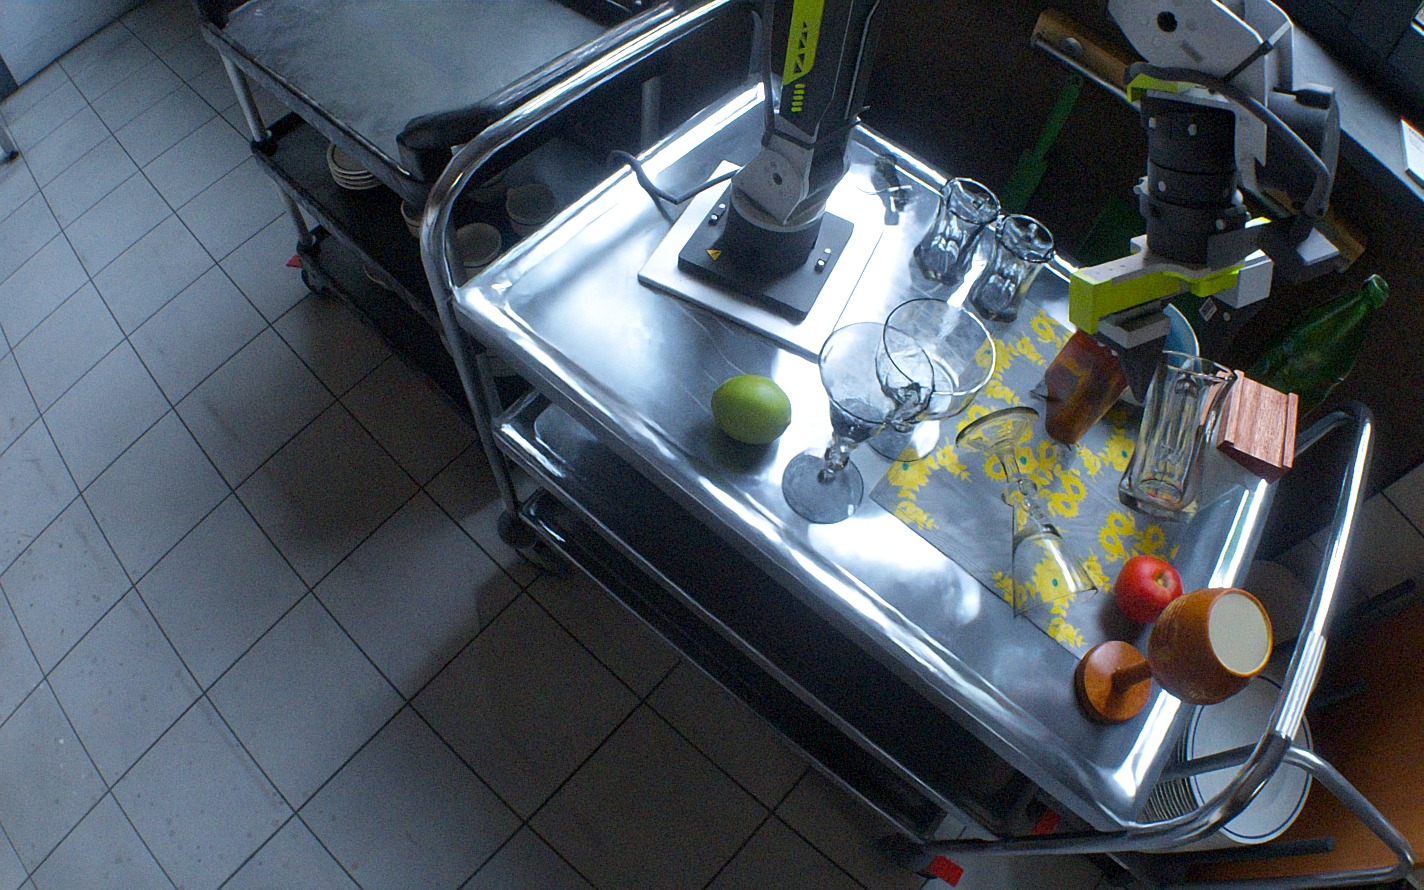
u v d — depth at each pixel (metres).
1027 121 1.086
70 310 1.668
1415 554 0.986
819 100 0.579
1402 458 0.924
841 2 0.501
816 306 0.783
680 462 0.695
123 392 1.572
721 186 0.851
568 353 0.748
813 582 0.654
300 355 1.647
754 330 0.772
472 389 0.920
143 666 1.302
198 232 1.800
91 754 1.206
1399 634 1.004
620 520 0.952
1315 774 0.648
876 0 0.530
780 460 0.712
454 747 1.308
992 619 0.657
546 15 1.046
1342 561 0.535
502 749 1.315
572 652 1.405
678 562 0.938
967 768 0.848
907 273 0.826
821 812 1.303
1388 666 0.984
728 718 1.371
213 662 1.326
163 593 1.374
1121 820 0.571
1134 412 0.768
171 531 1.435
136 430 1.531
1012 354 0.787
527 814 1.267
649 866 1.243
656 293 0.787
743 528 0.671
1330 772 0.639
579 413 0.726
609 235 0.819
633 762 1.324
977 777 0.843
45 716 1.222
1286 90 0.328
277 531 1.459
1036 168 1.006
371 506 1.501
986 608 0.661
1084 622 0.659
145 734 1.243
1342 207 0.791
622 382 0.737
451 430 1.590
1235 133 0.346
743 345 0.766
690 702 1.380
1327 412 0.708
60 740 1.206
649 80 1.043
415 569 1.451
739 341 0.768
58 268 1.729
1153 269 0.416
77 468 1.475
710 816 1.290
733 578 0.937
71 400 1.551
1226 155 0.366
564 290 0.782
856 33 0.550
